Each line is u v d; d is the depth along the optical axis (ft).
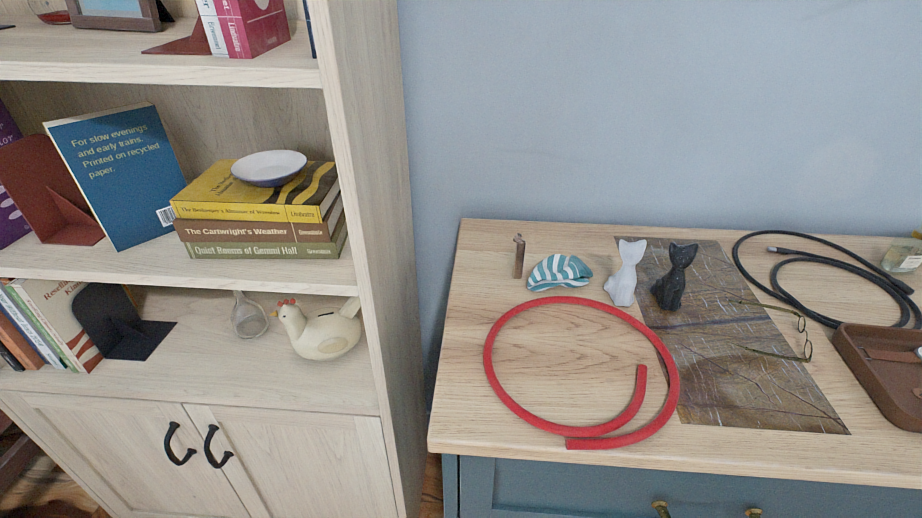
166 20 2.210
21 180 2.174
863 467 1.596
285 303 2.652
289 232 2.112
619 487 1.899
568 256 2.629
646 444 1.663
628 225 2.917
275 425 2.774
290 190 2.127
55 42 1.797
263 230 2.104
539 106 2.609
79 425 3.003
